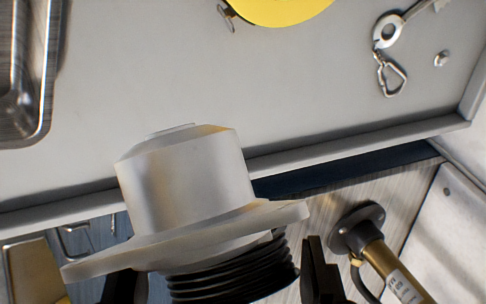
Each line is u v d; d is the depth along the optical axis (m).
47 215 0.478
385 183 0.689
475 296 0.710
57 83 0.427
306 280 0.251
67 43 0.412
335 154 0.601
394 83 0.607
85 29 0.412
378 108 0.621
